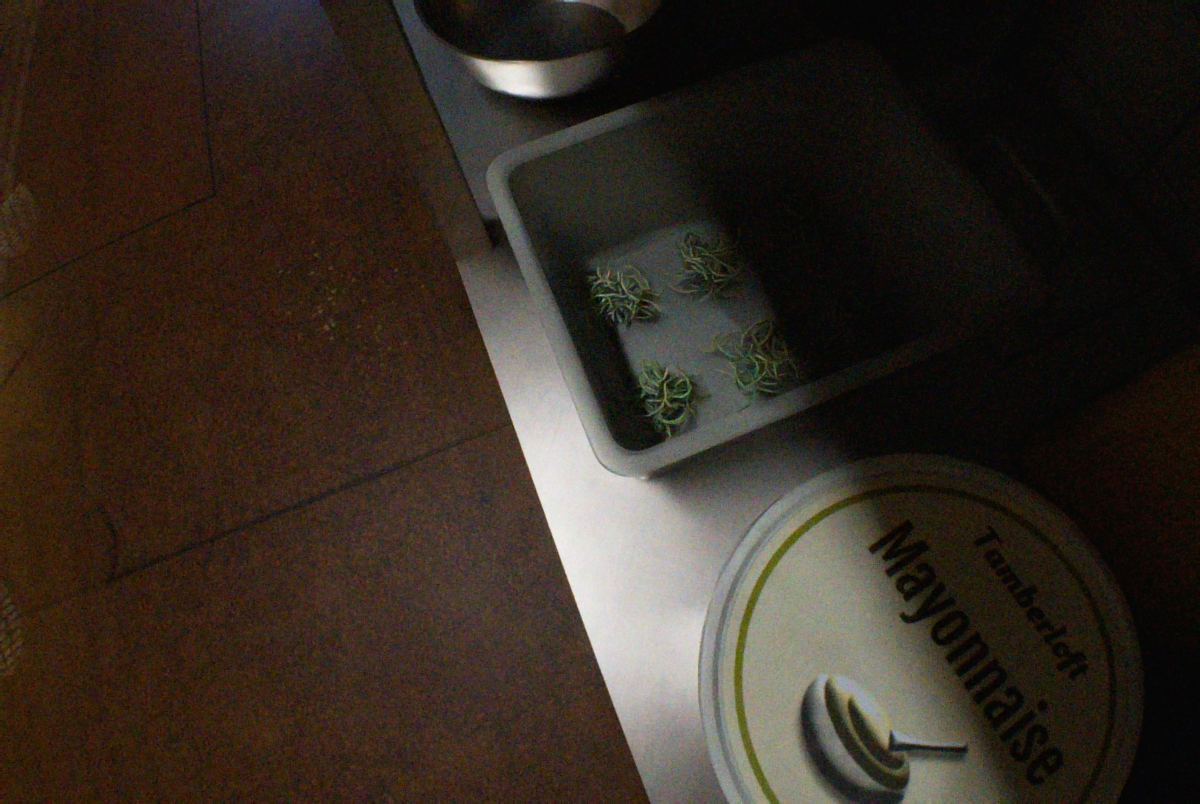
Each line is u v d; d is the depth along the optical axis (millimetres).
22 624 720
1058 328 525
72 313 880
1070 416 419
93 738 665
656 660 471
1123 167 582
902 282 526
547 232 538
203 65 1041
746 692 295
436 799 623
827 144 555
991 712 281
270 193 917
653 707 460
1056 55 605
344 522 734
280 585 714
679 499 512
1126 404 355
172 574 729
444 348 801
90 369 842
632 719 459
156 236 913
